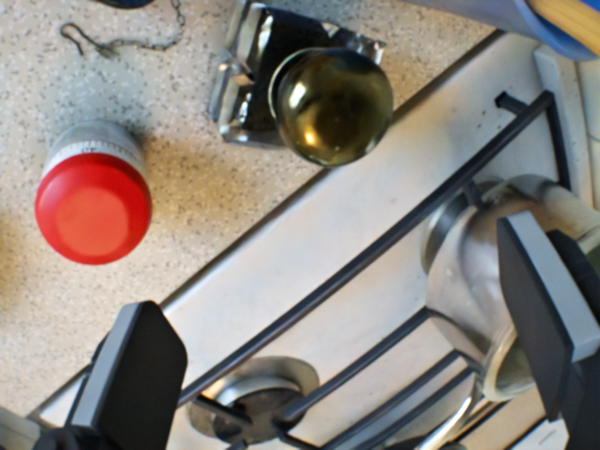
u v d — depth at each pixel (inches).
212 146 10.64
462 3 5.85
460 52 11.85
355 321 16.29
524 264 2.70
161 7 8.55
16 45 7.63
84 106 8.95
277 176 11.72
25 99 8.29
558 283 2.44
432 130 13.22
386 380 19.44
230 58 9.72
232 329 14.21
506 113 14.08
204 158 10.71
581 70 13.32
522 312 2.96
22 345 11.18
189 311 13.20
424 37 11.21
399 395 17.91
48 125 8.80
